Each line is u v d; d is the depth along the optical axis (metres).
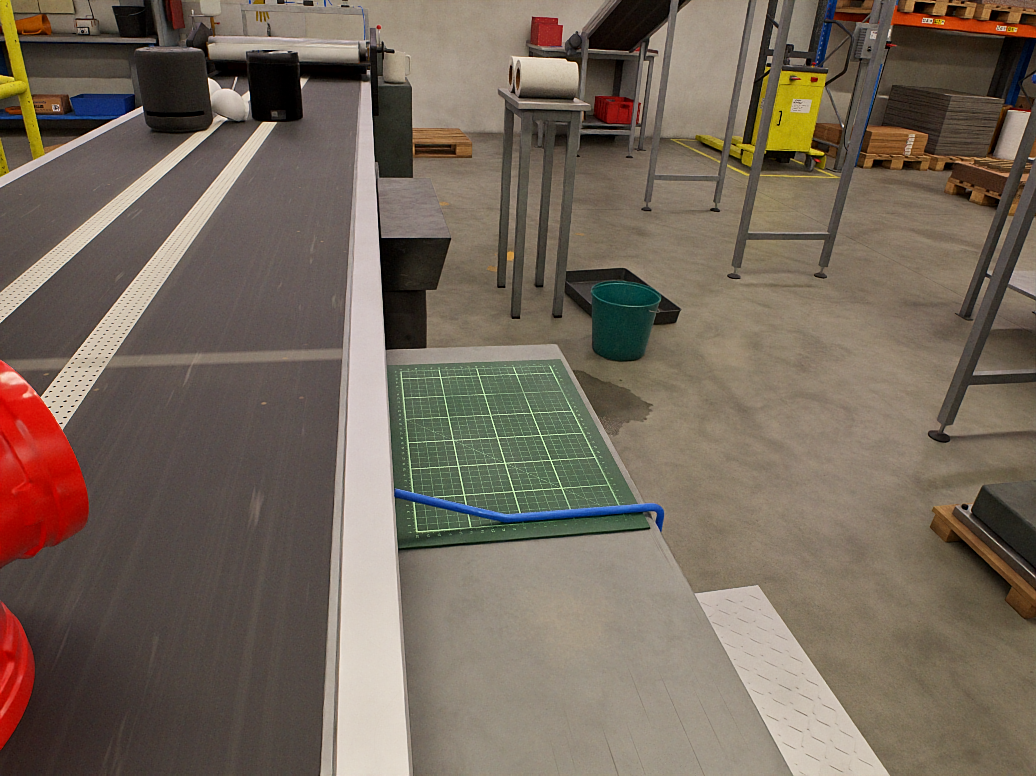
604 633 0.557
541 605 0.580
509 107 3.120
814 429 2.536
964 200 6.246
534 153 6.959
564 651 0.540
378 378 0.717
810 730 1.313
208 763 0.346
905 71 8.395
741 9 7.721
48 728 0.356
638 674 0.524
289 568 0.470
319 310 0.854
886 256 4.519
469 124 7.801
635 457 2.318
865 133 7.324
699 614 0.580
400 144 3.707
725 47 7.890
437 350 0.991
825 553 1.943
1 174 2.812
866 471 2.313
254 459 0.577
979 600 1.805
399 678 0.402
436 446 0.775
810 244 4.655
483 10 7.273
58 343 0.742
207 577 0.458
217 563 0.470
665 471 2.256
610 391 2.707
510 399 0.875
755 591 1.634
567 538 0.656
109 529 0.493
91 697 0.374
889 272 4.223
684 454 2.348
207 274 0.942
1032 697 1.538
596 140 7.860
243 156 1.625
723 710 0.499
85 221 1.128
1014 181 3.271
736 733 0.483
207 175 1.444
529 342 3.059
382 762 0.356
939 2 6.623
